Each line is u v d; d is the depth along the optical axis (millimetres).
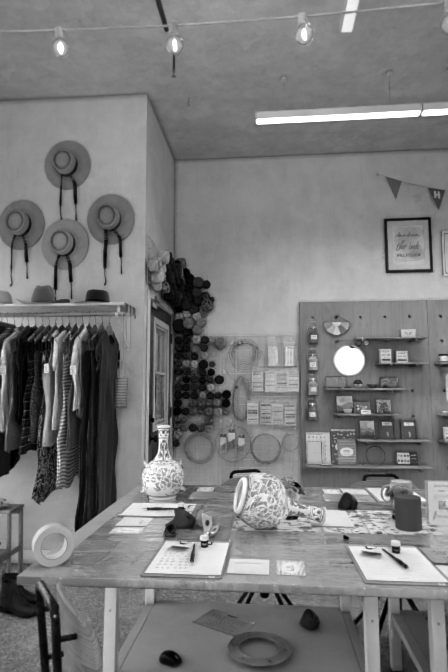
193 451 4892
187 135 4700
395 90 4001
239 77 3826
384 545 1705
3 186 4065
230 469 4843
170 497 2457
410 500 1922
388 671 2320
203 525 1851
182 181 5186
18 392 3337
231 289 5024
